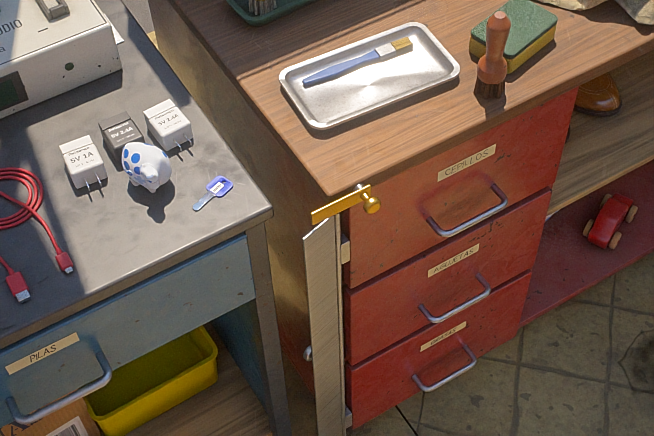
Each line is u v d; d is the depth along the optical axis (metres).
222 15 1.218
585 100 1.518
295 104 1.102
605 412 1.697
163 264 0.971
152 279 0.980
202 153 1.050
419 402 1.718
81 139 1.032
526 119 1.158
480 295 1.363
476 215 1.199
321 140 1.084
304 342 1.490
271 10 1.210
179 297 1.022
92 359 1.016
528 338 1.792
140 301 0.990
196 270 1.005
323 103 1.115
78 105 1.100
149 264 0.962
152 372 1.520
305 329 1.447
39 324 0.932
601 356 1.765
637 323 1.805
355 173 1.053
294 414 1.711
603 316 1.816
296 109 1.114
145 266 0.961
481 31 1.140
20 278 0.946
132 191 1.020
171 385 1.425
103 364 1.005
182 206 1.006
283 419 1.403
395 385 1.511
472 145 1.133
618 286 1.856
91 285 0.948
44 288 0.947
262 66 1.160
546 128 1.199
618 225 1.744
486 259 1.369
